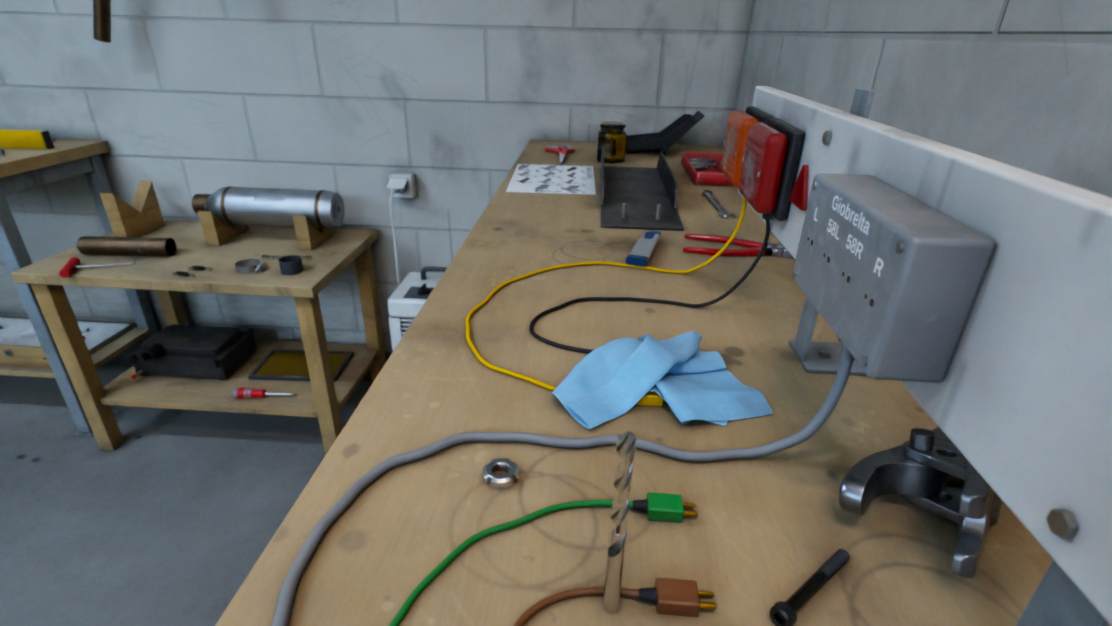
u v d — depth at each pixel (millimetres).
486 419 489
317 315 1535
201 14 1652
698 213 1062
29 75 1764
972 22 625
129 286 1490
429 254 1930
